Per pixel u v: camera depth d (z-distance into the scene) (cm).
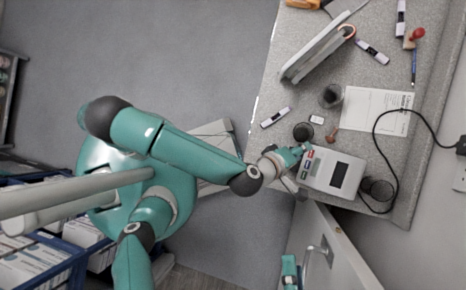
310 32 78.7
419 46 72.1
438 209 57.5
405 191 69.7
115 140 39.8
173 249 188.1
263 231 172.8
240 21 174.3
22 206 41.4
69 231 124.9
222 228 179.3
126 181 69.6
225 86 177.3
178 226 84.5
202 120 181.5
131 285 48.3
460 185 51.5
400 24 71.8
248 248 175.3
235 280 177.7
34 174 177.0
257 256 174.0
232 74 176.1
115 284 50.9
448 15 69.6
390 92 73.6
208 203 181.4
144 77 191.4
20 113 218.6
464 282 46.0
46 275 84.0
